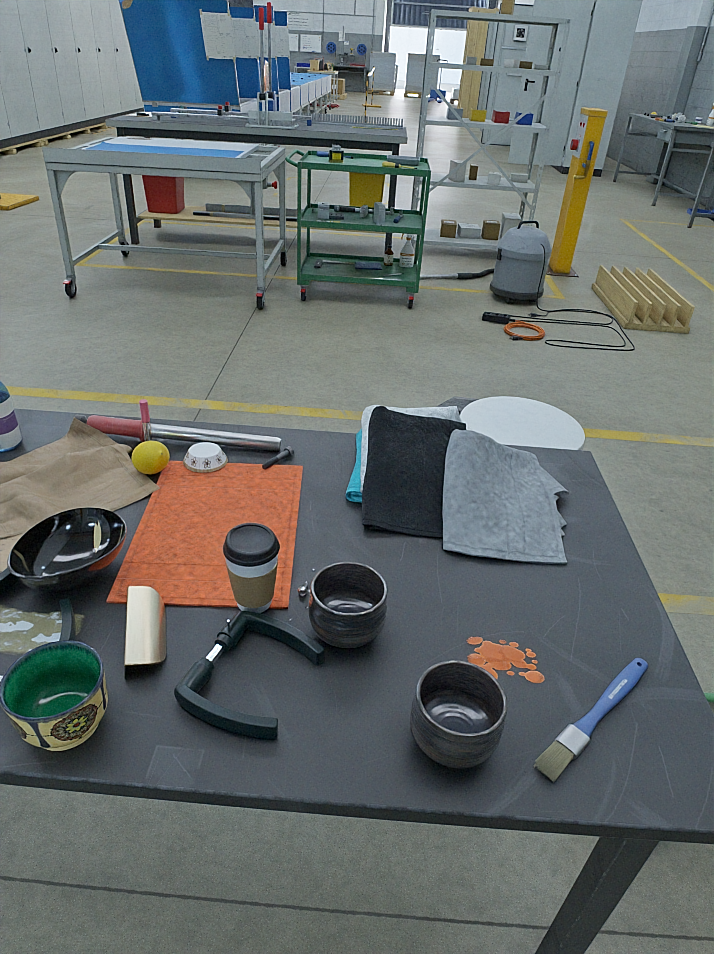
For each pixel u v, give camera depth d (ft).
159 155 11.153
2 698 1.945
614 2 26.135
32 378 9.618
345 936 3.778
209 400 9.311
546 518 3.126
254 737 2.144
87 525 2.848
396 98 71.654
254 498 3.243
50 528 2.771
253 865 4.087
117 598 2.621
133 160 11.222
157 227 17.506
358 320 12.333
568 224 15.090
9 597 2.608
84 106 32.975
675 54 28.539
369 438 3.287
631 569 2.955
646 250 18.333
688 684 2.417
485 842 4.283
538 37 26.733
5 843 4.104
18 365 9.965
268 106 14.804
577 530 3.180
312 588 2.418
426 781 2.044
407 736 2.177
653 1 31.395
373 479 3.157
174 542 2.930
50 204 19.328
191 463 3.409
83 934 3.706
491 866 4.155
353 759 2.096
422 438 3.302
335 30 75.197
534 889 4.048
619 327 12.806
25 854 4.056
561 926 2.869
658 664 2.492
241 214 16.127
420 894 3.993
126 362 10.245
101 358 10.325
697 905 4.003
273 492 3.294
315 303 13.014
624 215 22.458
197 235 17.036
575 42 26.984
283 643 2.488
